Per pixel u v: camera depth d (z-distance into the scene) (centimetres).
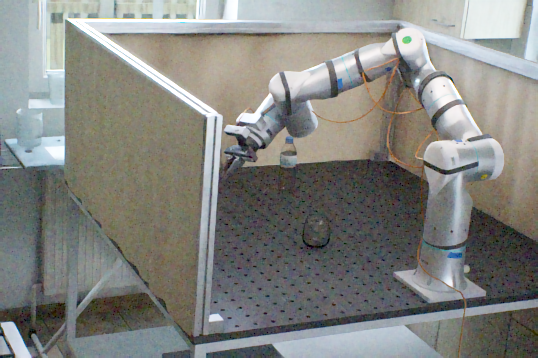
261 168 396.5
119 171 303.7
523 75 343.4
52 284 435.2
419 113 400.8
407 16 461.3
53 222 426.7
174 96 256.1
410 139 406.4
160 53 369.3
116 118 302.4
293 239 326.0
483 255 325.4
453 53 377.9
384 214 355.7
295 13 454.8
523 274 312.8
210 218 247.8
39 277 441.3
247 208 350.9
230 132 315.1
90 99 326.4
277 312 273.4
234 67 383.3
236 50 381.5
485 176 287.0
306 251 317.0
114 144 305.6
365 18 470.9
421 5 451.0
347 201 366.2
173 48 370.6
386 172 403.9
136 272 296.5
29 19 419.7
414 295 292.1
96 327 444.5
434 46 388.1
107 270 444.2
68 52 350.0
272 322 267.3
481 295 293.8
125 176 297.2
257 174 388.8
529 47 439.8
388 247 325.6
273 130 318.7
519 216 348.5
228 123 389.5
